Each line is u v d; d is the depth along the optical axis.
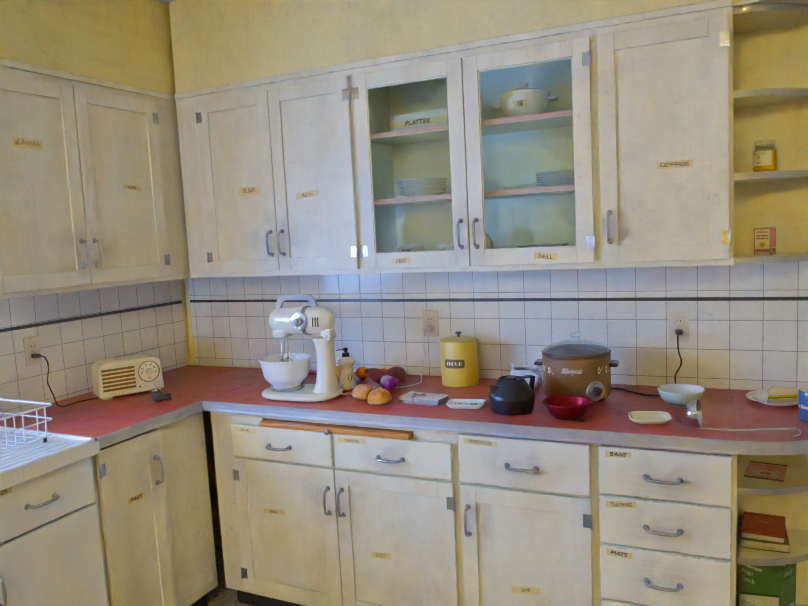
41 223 2.445
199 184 3.034
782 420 2.066
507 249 2.454
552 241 2.689
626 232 2.276
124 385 2.847
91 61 2.655
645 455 2.031
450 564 2.356
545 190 2.407
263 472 2.659
